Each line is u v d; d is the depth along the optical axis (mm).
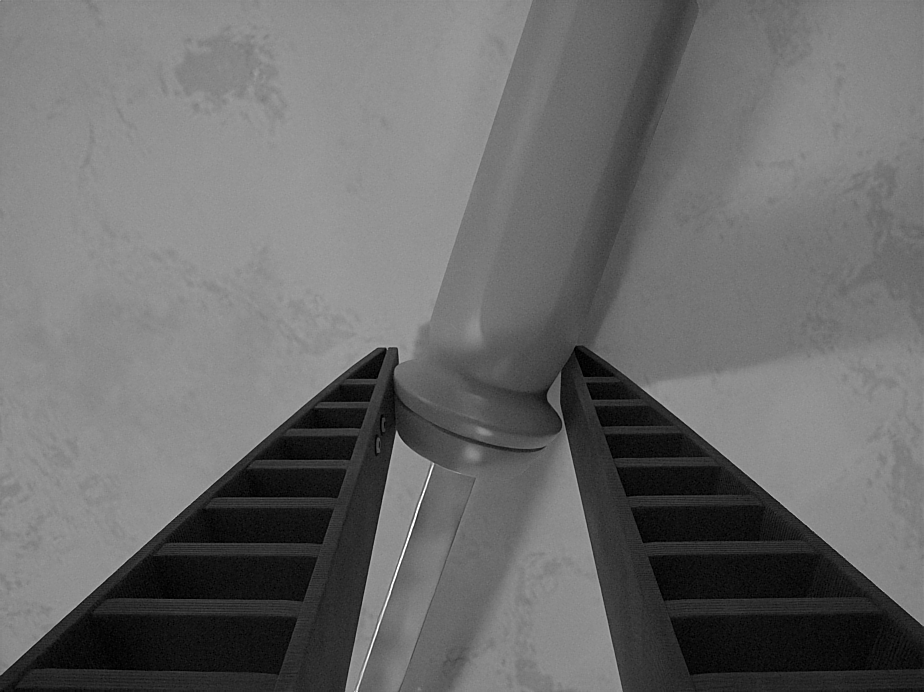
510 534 161
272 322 154
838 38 144
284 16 144
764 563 82
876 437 157
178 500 161
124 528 162
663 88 116
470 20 144
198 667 77
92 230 151
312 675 70
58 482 160
